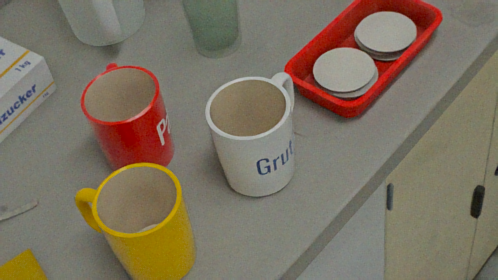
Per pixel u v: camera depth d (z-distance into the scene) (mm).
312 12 966
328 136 833
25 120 910
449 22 923
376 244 949
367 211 872
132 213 756
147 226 778
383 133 826
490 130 1202
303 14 966
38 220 811
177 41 964
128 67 802
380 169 803
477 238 1462
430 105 843
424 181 1057
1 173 861
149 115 765
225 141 730
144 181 731
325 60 874
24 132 898
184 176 824
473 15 926
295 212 775
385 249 1063
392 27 894
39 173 853
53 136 887
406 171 982
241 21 972
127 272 730
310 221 766
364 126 836
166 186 727
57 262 773
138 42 973
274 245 754
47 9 1044
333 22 897
